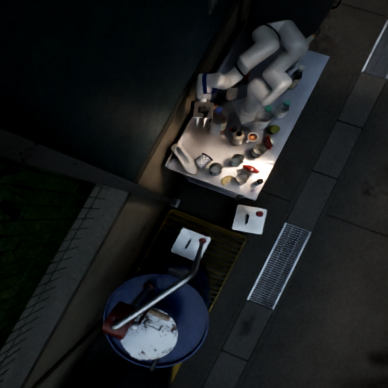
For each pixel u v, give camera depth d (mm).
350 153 2432
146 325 1209
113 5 584
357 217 2361
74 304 1377
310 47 2570
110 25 607
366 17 2574
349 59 2535
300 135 2475
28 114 516
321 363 2238
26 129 529
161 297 859
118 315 939
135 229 1818
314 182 2418
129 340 1242
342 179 2407
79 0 496
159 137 1300
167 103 1196
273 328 2291
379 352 2224
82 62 582
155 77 953
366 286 2290
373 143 2429
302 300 2305
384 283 2285
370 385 2198
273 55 1675
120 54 695
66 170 580
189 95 1450
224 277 2286
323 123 2476
